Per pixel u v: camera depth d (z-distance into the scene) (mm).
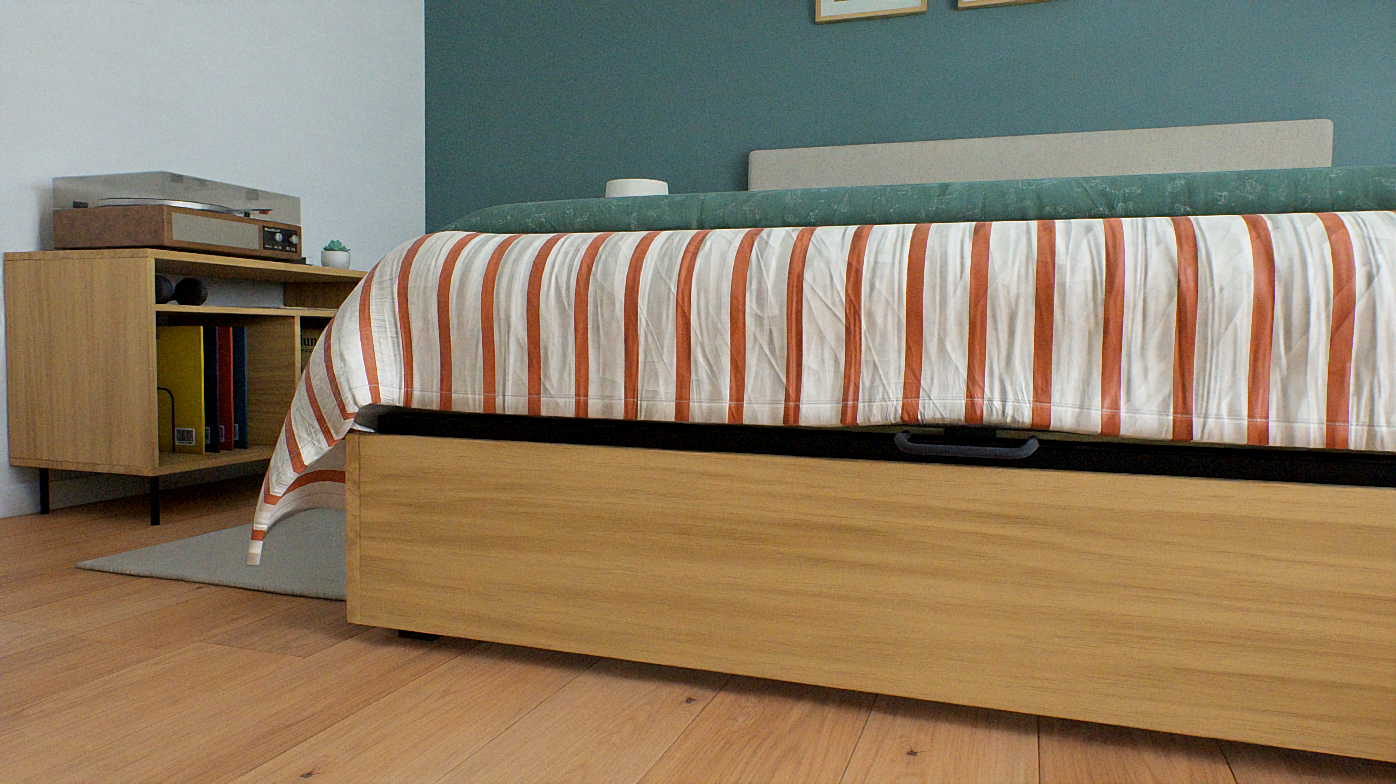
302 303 3016
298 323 2496
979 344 1040
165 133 2616
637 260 1177
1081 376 1005
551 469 1225
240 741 1022
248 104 2889
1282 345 939
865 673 1103
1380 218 952
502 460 1249
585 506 1212
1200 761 1000
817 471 1110
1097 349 1000
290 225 2489
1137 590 1002
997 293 1025
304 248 3129
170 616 1467
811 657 1123
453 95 3679
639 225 1375
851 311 1078
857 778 953
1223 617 976
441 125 3703
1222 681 980
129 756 983
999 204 1210
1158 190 1153
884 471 1084
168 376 2337
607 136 3474
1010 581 1044
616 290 1171
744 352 1122
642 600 1192
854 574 1101
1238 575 970
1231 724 979
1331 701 948
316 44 3154
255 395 2540
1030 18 2979
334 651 1314
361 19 3360
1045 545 1030
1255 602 966
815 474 1111
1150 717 1004
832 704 1144
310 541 1978
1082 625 1022
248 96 2888
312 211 3159
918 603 1079
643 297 1158
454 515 1277
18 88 2234
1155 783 949
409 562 1305
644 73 3414
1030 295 1014
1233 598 972
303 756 988
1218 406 959
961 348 1047
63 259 2146
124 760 974
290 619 1458
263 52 2939
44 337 2176
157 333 2342
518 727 1067
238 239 2324
